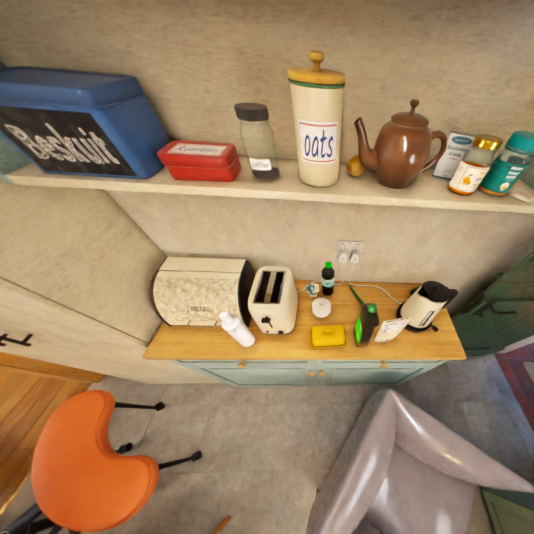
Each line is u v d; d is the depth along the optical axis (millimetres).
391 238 788
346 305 922
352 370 1046
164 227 726
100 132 347
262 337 800
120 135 359
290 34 365
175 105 443
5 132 345
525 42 377
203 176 421
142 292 732
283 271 762
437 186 496
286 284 726
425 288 722
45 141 357
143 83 414
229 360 840
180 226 724
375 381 1348
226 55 384
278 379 1225
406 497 839
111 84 341
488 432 1443
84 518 754
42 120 333
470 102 448
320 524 634
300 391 1520
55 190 494
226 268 761
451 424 1457
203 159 393
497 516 1075
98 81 349
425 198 453
